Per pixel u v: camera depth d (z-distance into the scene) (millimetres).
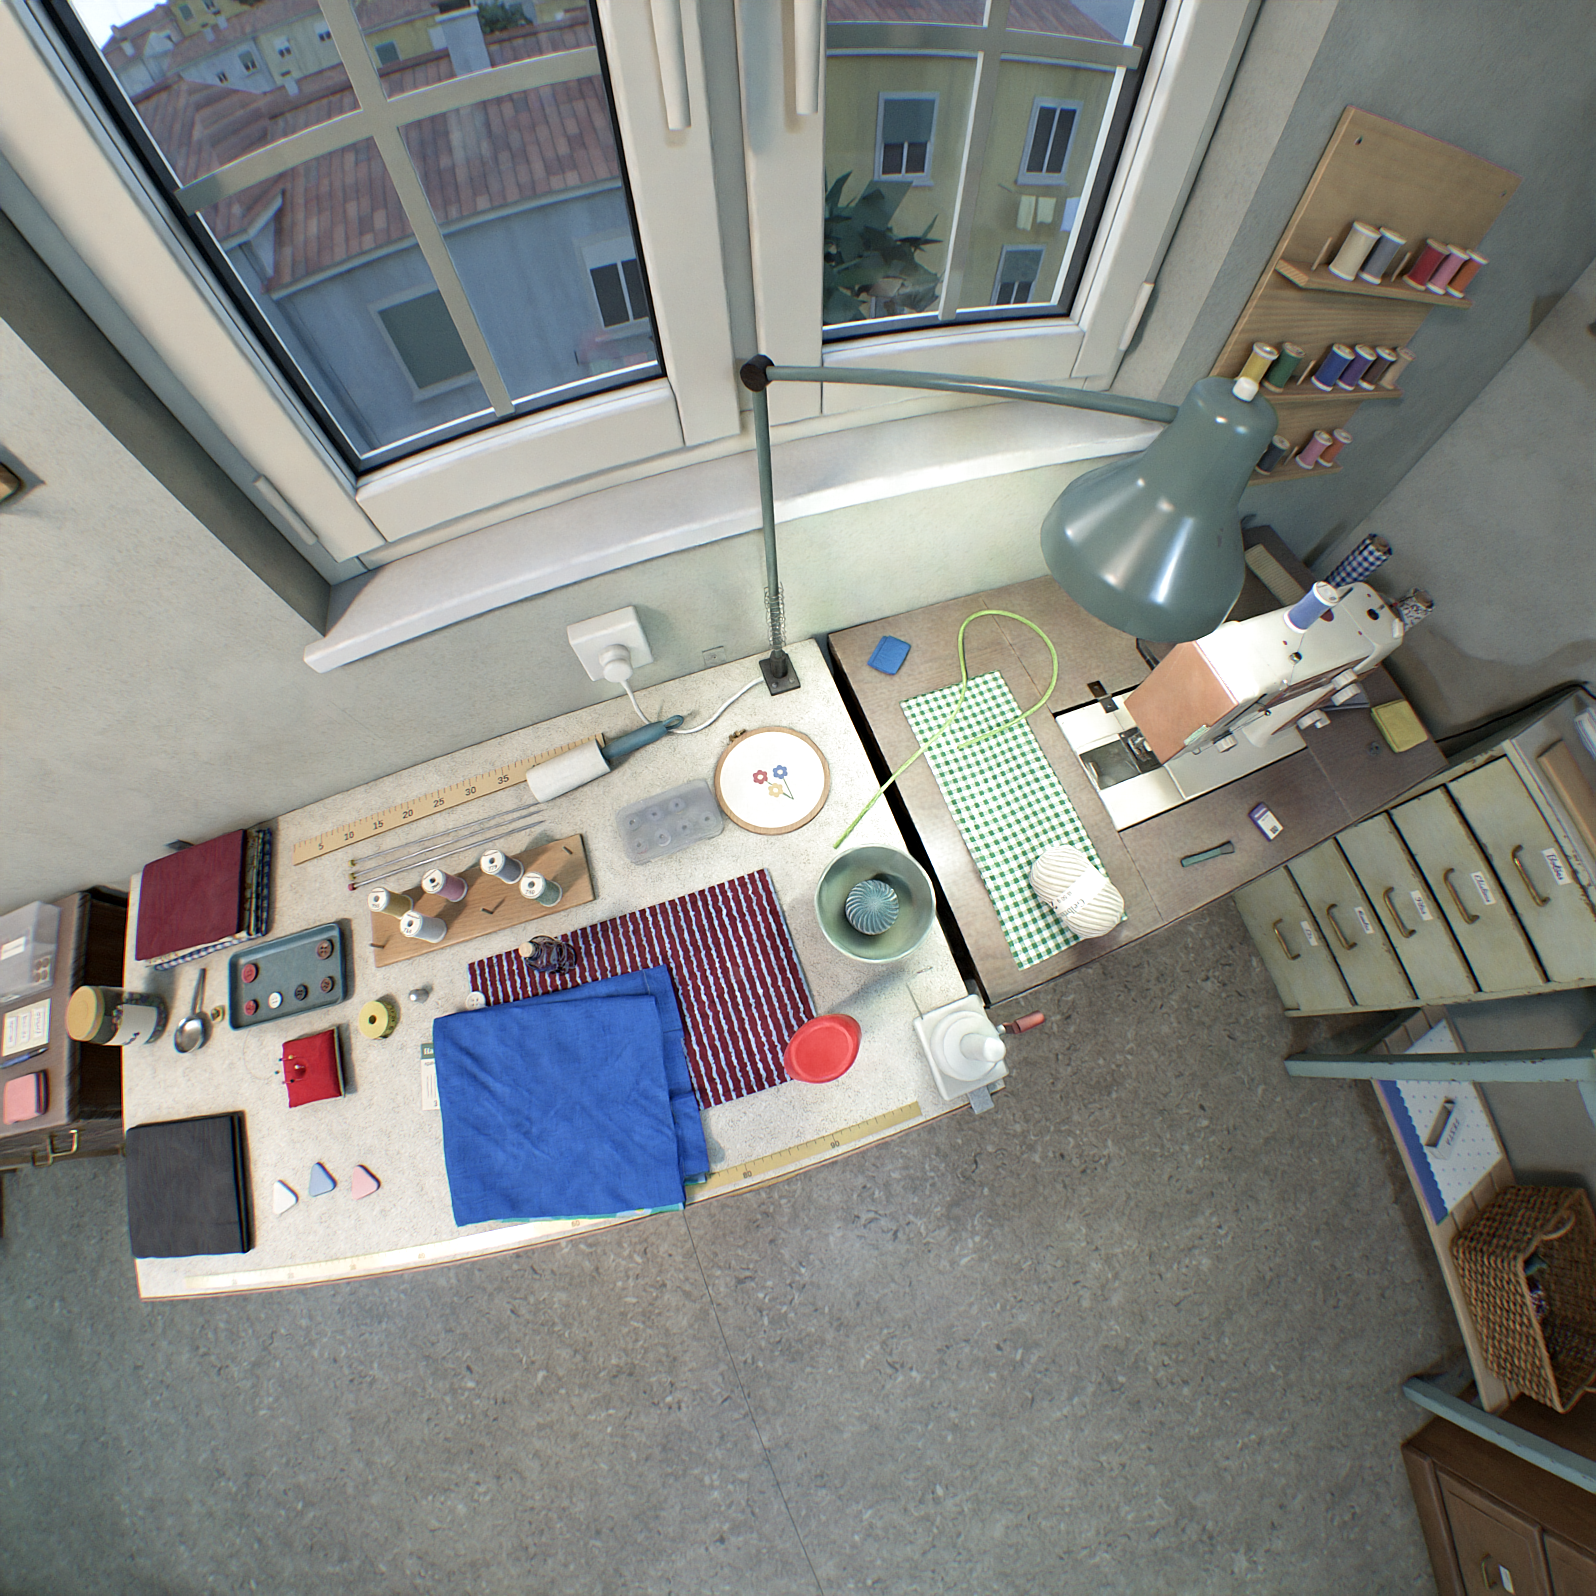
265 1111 568
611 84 278
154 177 209
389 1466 869
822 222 383
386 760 725
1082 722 749
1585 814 549
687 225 358
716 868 687
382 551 533
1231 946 1333
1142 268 472
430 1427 921
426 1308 1040
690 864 690
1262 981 1291
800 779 721
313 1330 995
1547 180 327
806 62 250
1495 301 501
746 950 644
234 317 300
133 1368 885
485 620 584
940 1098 578
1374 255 399
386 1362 979
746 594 695
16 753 428
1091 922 587
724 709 775
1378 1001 955
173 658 447
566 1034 594
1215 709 522
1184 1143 1153
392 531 498
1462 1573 515
